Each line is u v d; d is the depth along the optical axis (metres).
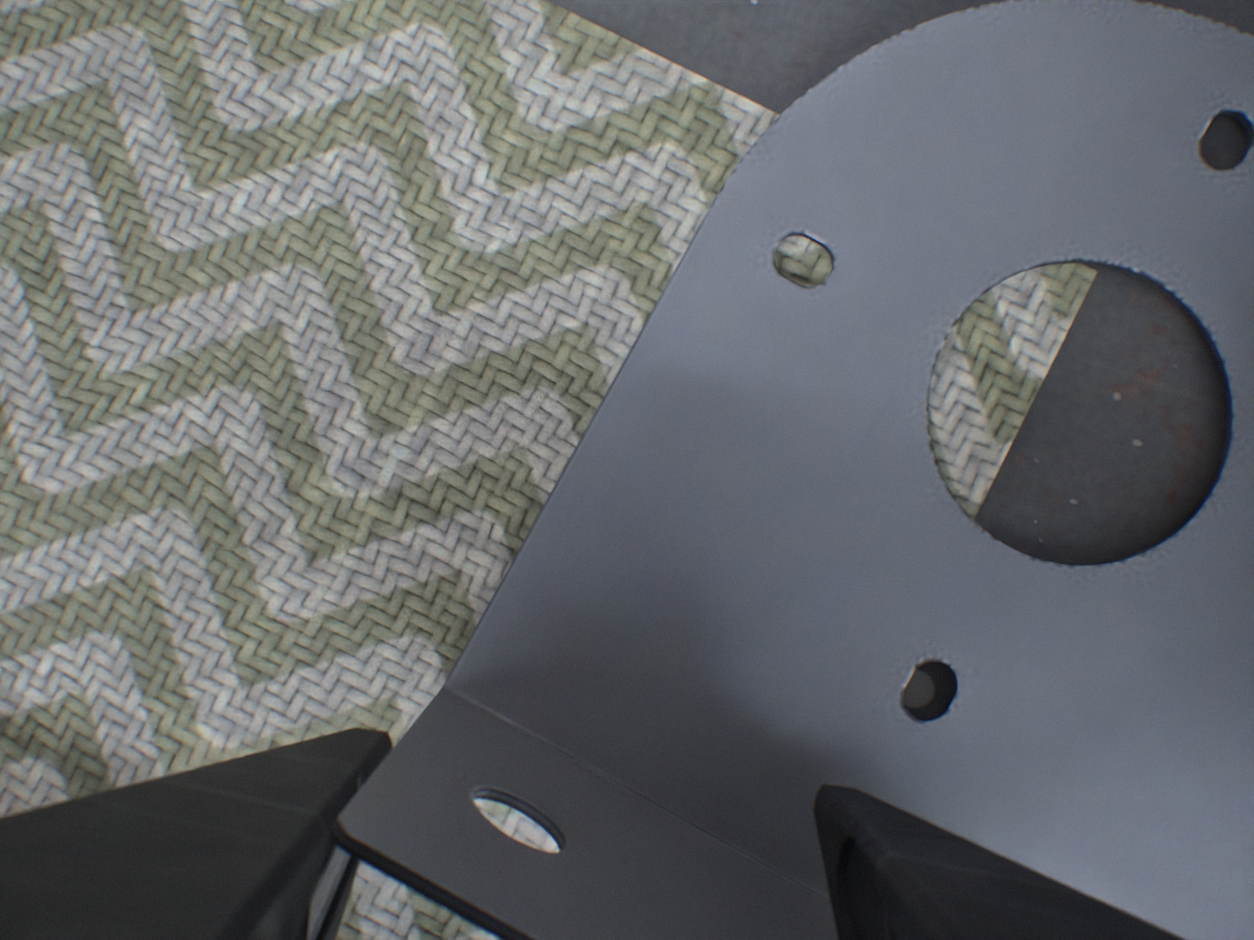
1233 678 0.112
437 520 0.115
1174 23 0.115
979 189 0.114
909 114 0.114
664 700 0.112
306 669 0.115
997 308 0.115
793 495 0.112
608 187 0.117
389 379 0.116
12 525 0.116
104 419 0.117
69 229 0.118
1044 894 0.072
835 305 0.113
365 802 0.073
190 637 0.115
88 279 0.118
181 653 0.115
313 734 0.115
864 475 0.113
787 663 0.112
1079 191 0.114
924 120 0.114
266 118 0.118
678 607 0.112
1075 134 0.114
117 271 0.118
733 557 0.112
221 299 0.117
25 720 0.115
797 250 0.116
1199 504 0.114
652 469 0.112
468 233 0.117
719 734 0.112
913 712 0.115
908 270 0.113
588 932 0.072
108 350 0.117
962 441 0.115
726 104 0.117
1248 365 0.113
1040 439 0.116
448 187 0.117
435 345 0.116
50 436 0.117
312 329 0.117
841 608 0.112
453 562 0.115
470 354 0.116
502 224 0.117
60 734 0.115
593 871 0.084
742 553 0.112
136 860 0.056
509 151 0.117
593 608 0.112
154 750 0.115
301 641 0.115
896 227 0.114
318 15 0.119
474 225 0.117
